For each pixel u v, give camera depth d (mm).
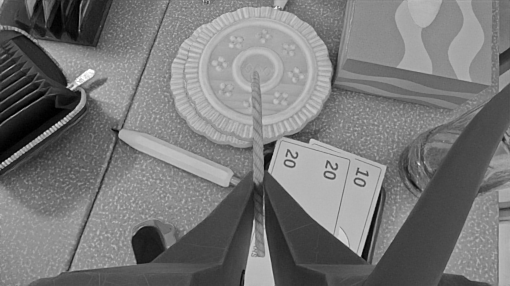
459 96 269
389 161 279
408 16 265
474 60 252
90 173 278
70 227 264
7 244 260
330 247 76
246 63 284
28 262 256
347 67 266
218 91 277
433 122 290
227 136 271
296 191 255
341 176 259
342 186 256
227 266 76
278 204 97
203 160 266
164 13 331
